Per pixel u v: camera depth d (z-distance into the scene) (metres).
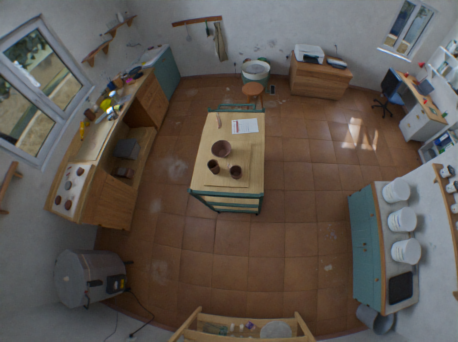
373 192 1.266
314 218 1.753
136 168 1.873
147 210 1.771
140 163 1.932
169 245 1.595
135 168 1.873
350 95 2.764
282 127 2.336
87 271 0.793
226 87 2.773
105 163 1.729
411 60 1.921
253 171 1.082
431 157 1.876
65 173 1.006
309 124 2.372
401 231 1.065
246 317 1.262
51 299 0.627
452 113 1.509
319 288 1.389
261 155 1.136
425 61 1.813
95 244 1.439
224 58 2.525
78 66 1.083
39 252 0.677
